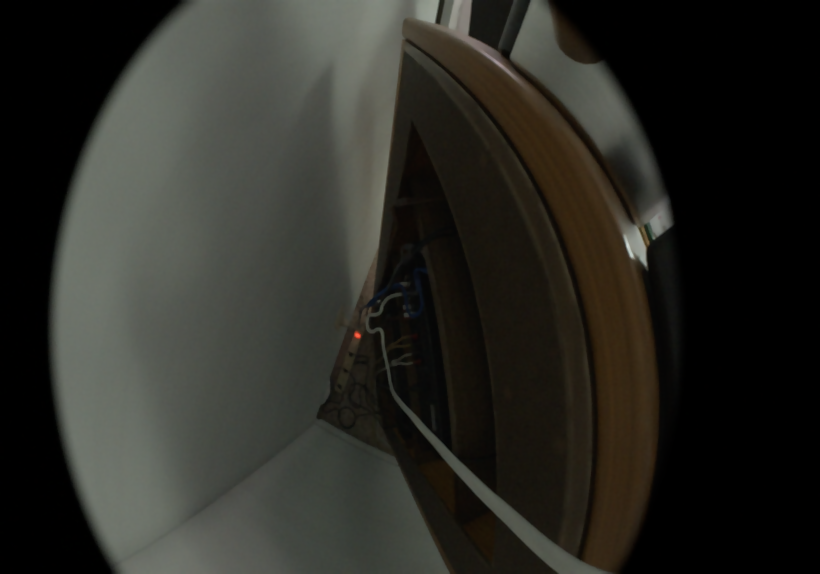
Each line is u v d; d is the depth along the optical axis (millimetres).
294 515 281
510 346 87
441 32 63
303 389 540
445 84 88
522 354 78
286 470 409
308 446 618
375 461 807
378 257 576
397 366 536
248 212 151
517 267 76
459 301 270
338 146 257
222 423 195
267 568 148
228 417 207
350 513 373
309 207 259
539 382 65
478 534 171
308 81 129
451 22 518
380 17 135
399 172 251
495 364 102
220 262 138
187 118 52
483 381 246
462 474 87
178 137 53
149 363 80
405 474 416
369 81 231
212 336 153
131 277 55
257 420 298
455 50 61
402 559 270
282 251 236
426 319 389
